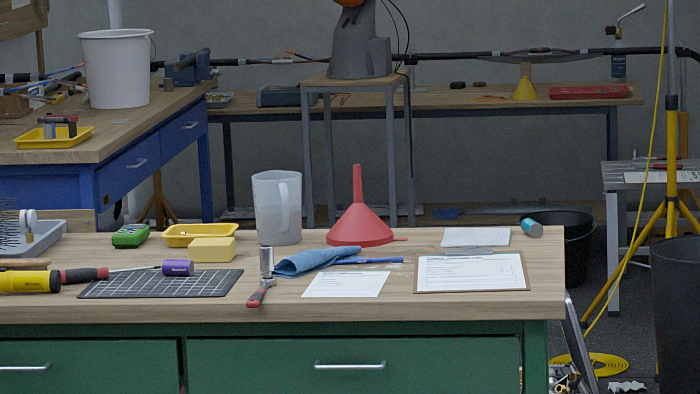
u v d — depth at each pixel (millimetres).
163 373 3266
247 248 3644
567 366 5234
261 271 3429
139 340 3264
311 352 3221
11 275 3309
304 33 7721
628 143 7639
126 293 3283
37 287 3307
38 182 5172
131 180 5548
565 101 6762
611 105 6742
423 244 3610
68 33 7179
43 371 3296
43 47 6829
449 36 7642
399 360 3202
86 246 3733
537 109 6828
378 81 6418
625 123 7623
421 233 3718
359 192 3645
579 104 6755
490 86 7309
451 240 3613
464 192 7780
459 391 3200
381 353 3204
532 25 7586
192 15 7769
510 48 7619
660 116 7599
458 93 7130
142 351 3262
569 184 7712
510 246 3556
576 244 6586
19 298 3293
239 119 6989
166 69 6493
